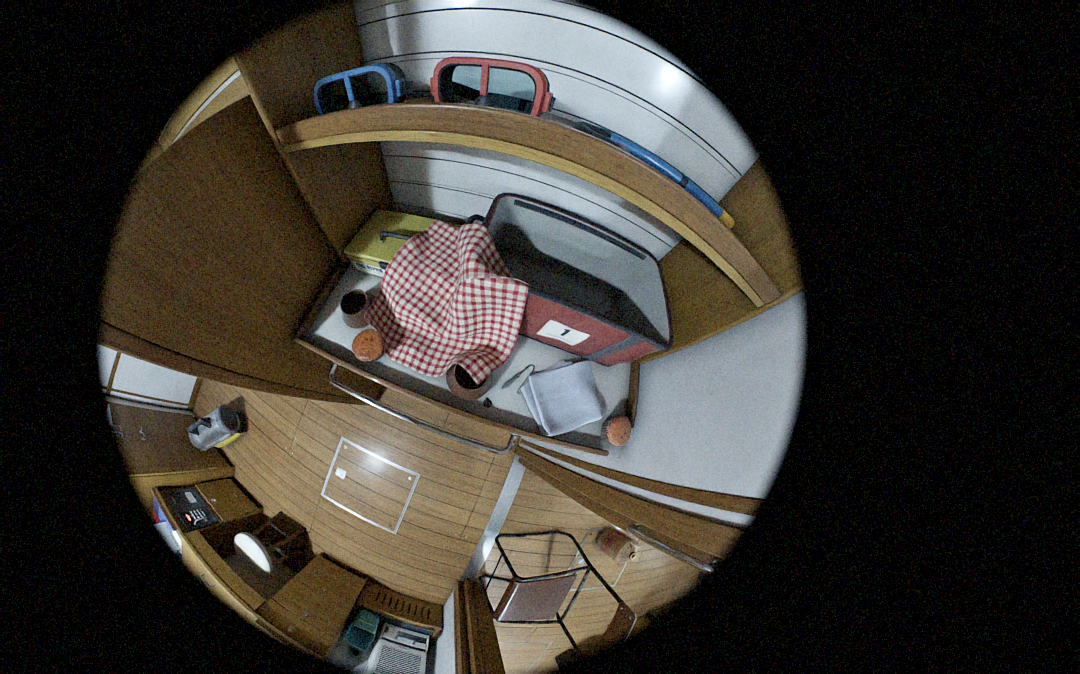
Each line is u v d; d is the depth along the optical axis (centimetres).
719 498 10.9
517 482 111.0
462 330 44.5
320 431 120.7
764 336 11.9
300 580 51.7
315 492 104.0
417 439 121.8
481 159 42.5
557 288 55.5
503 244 57.7
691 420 24.5
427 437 122.4
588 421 41.4
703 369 25.3
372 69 14.5
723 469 13.0
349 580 69.6
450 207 60.5
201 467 70.1
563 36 11.0
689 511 15.0
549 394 45.4
